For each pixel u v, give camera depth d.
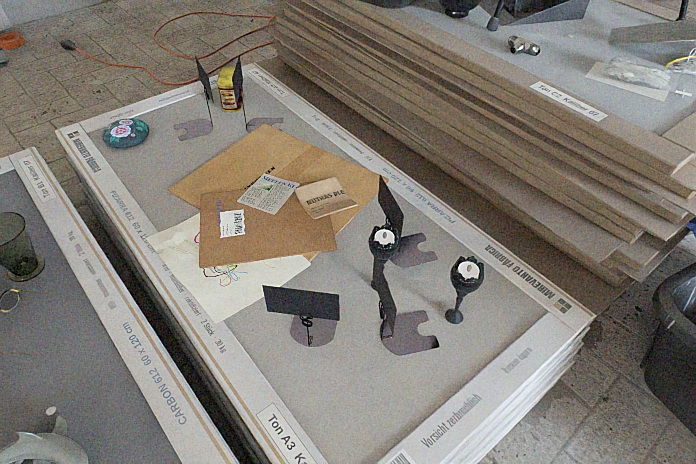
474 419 0.757
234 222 1.038
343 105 1.450
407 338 0.858
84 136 1.247
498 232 1.099
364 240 1.020
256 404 0.768
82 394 0.779
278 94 1.402
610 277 0.968
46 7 2.282
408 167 1.254
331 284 0.939
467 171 1.085
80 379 0.796
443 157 1.189
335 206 1.065
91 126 1.278
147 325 0.865
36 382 0.791
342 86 1.377
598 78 0.968
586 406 1.032
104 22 2.284
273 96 1.403
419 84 1.136
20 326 0.863
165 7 2.412
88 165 1.167
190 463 0.705
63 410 0.760
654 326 1.173
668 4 2.550
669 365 0.961
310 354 0.835
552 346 0.848
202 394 1.037
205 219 1.044
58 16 2.322
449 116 1.147
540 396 0.948
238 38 2.181
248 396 0.776
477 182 1.142
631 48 1.064
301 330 0.866
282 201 1.085
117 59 2.039
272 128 1.284
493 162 1.107
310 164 1.183
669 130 0.841
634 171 0.840
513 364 0.823
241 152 1.212
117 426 0.745
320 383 0.799
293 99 1.385
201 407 0.789
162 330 1.143
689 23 1.036
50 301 0.901
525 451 0.966
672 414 1.023
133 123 1.241
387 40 1.169
